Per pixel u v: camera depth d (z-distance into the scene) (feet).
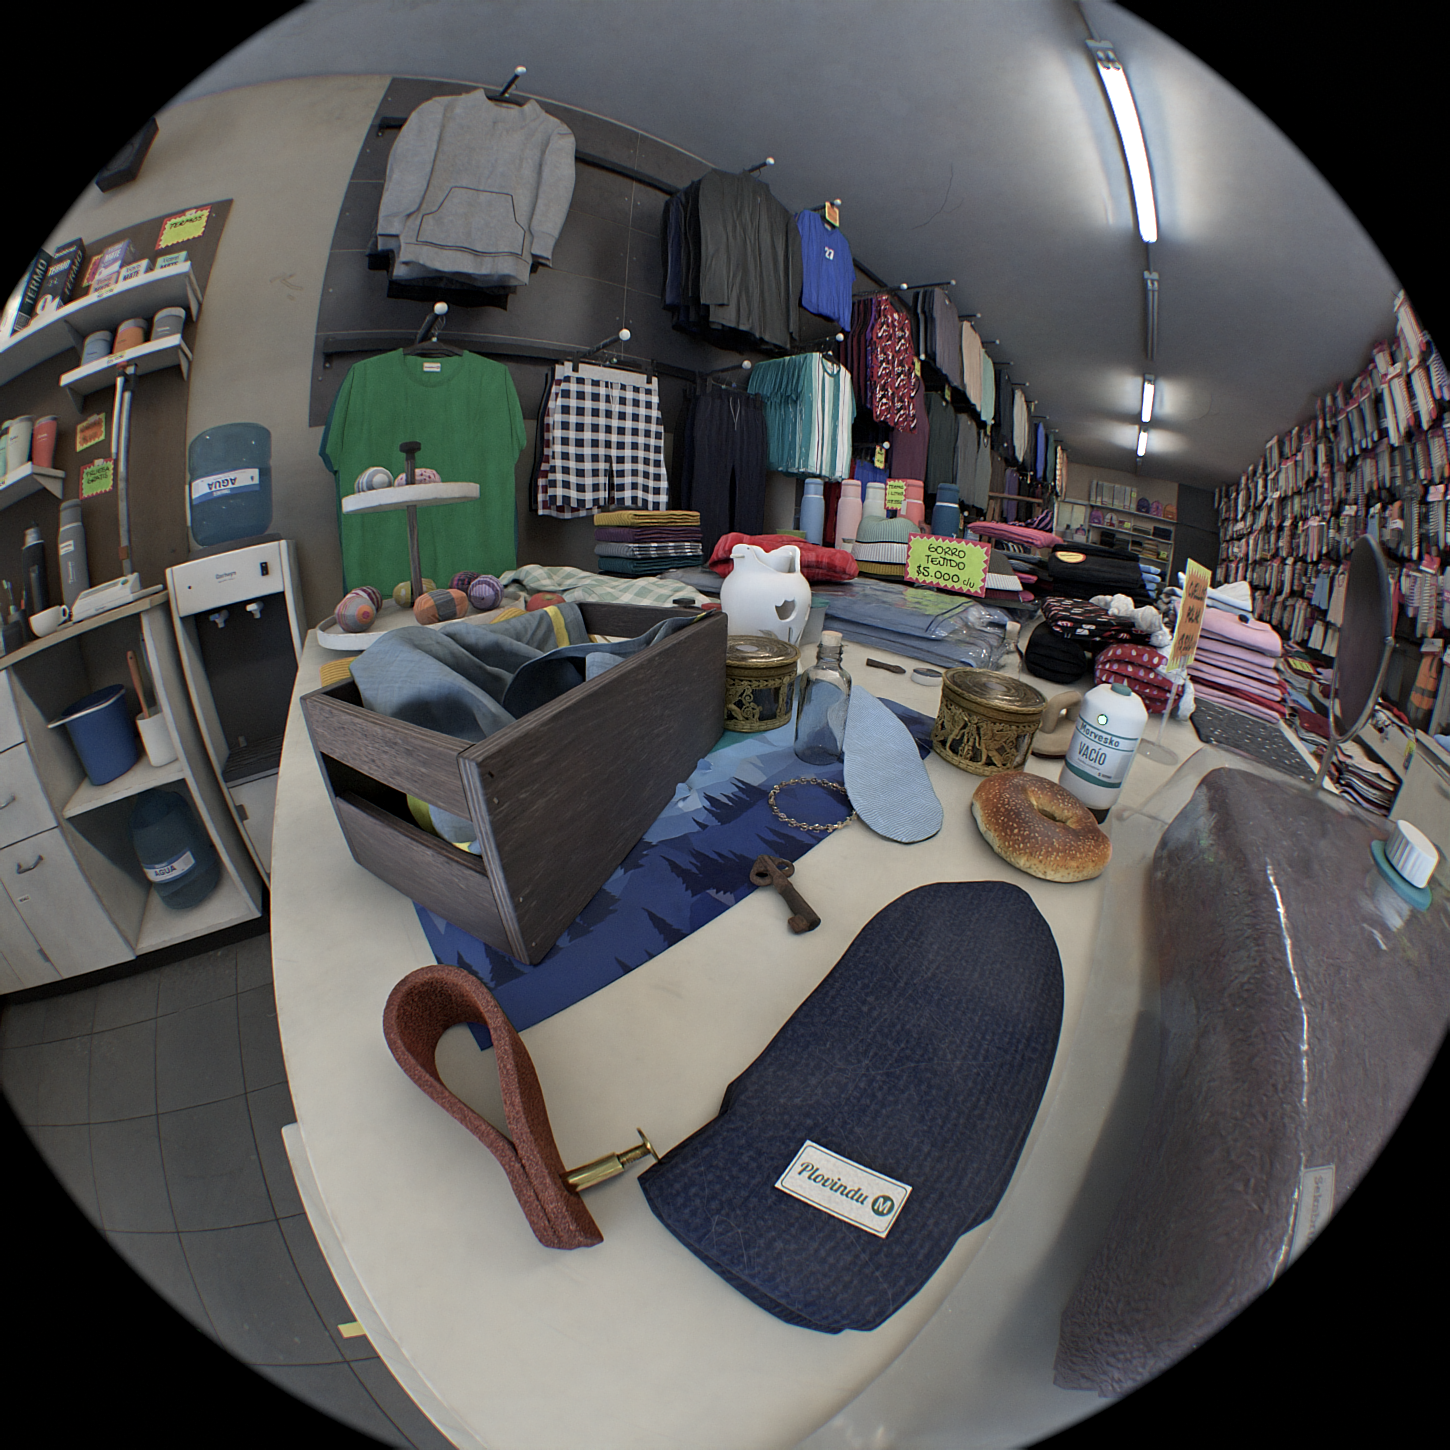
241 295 1.777
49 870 0.937
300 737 1.201
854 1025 0.458
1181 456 12.364
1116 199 2.401
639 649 0.870
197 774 2.162
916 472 8.390
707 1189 0.290
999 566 2.904
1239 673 1.734
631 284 4.450
